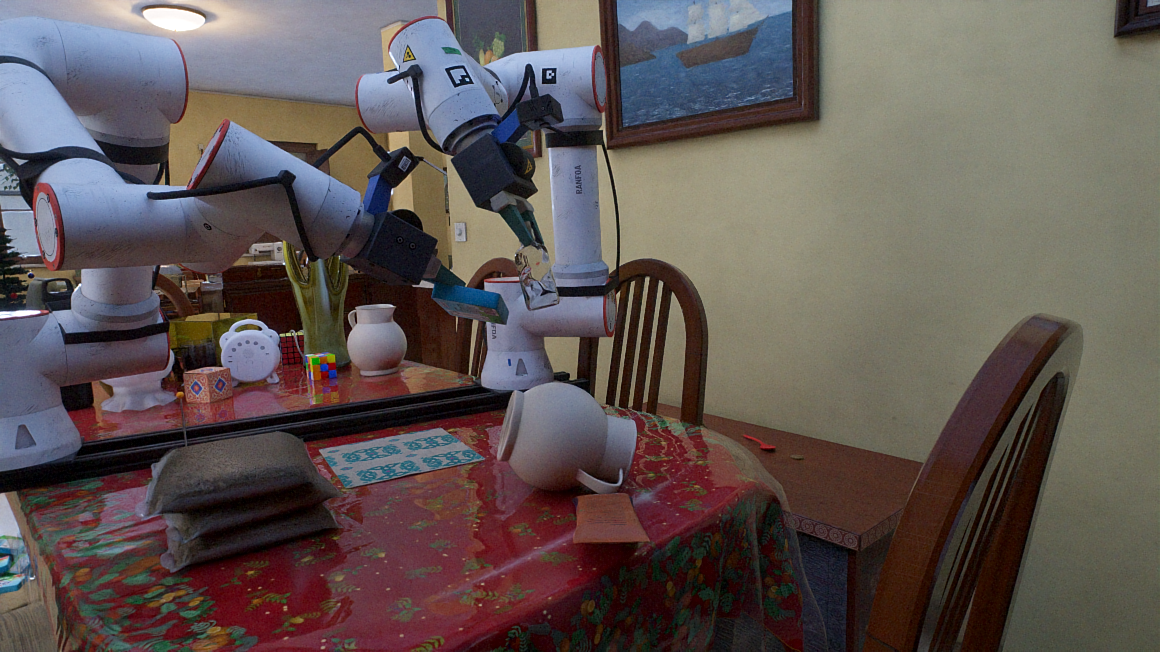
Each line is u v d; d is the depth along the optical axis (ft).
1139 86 4.287
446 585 2.249
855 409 5.924
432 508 2.874
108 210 2.056
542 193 8.659
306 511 2.647
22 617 3.892
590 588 2.250
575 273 4.258
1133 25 4.214
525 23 8.420
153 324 3.595
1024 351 1.395
